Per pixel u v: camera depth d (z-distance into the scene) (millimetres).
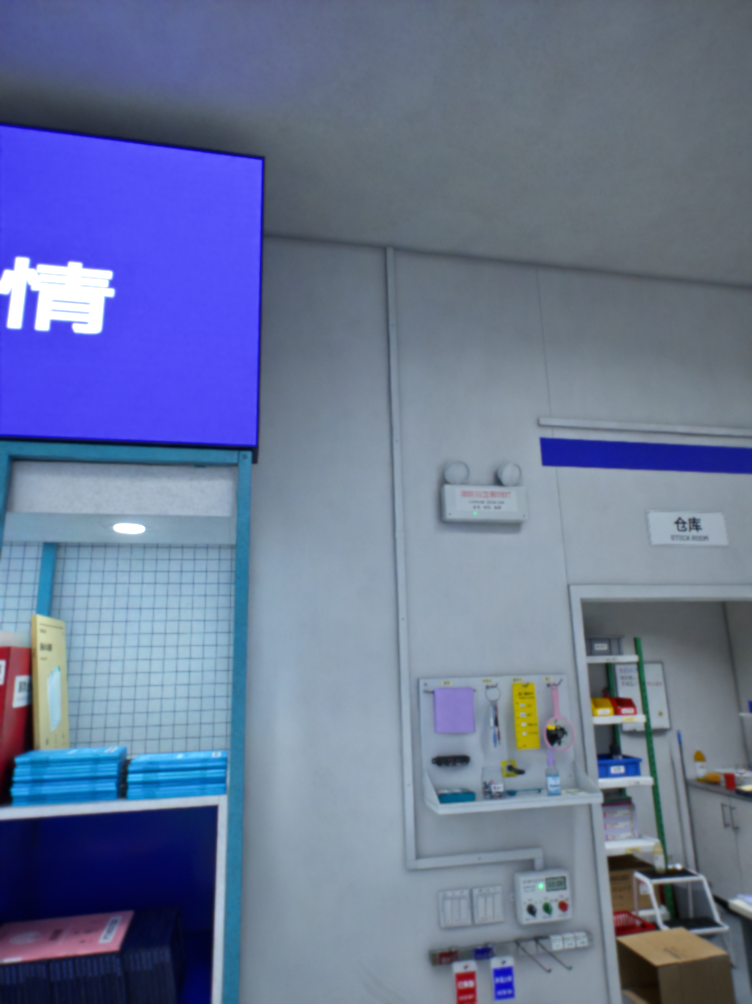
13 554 1684
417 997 1620
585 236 2115
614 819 4456
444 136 1695
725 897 4526
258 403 1441
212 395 1429
